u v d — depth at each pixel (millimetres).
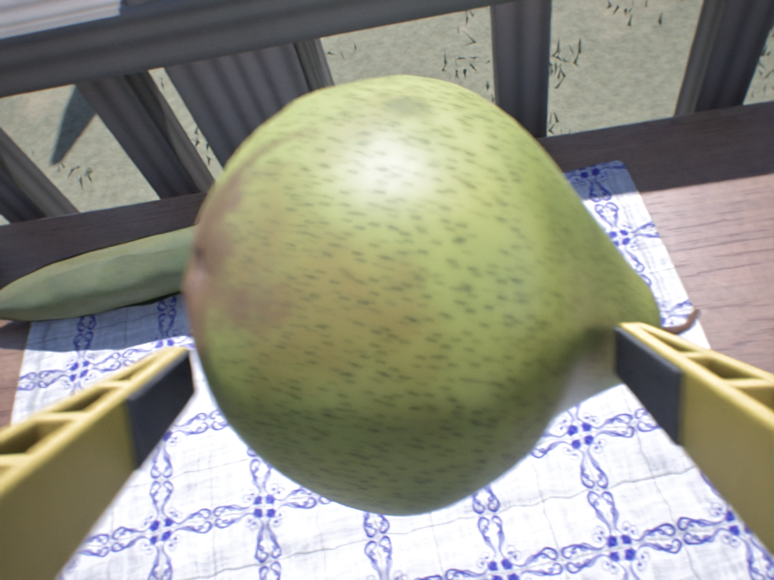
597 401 302
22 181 473
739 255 328
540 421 97
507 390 89
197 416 334
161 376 102
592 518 277
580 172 370
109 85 395
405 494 98
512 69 401
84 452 79
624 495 279
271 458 102
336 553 288
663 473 281
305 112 100
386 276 85
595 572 266
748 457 73
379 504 102
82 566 305
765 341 304
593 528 274
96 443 82
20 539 66
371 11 333
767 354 301
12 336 383
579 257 102
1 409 359
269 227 90
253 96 381
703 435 84
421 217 86
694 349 97
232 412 101
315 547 291
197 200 412
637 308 127
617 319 120
